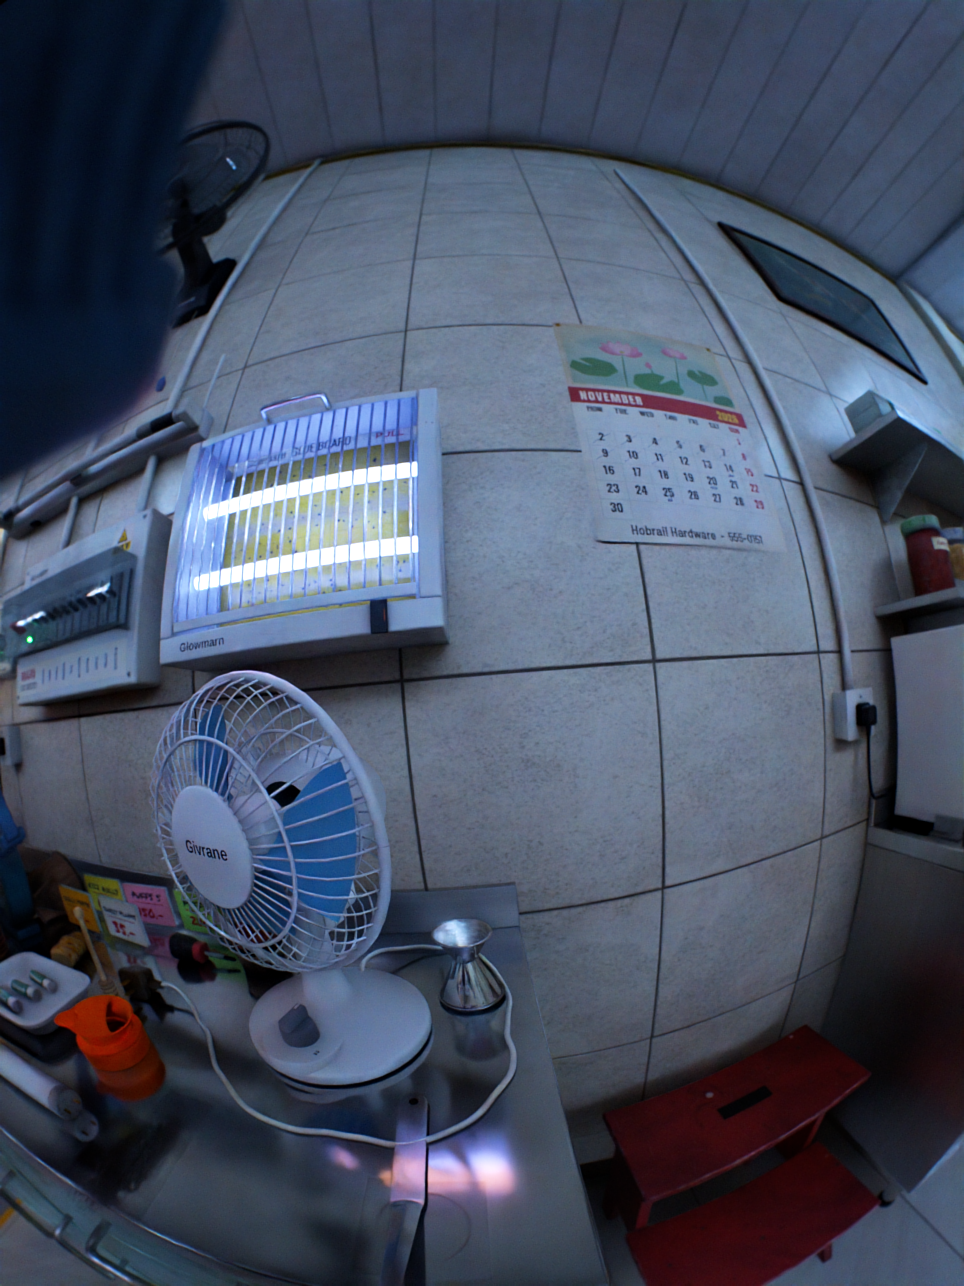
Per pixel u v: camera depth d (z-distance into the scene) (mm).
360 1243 65
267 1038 210
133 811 448
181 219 248
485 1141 154
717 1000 515
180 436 433
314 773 286
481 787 495
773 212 666
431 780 491
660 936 511
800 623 541
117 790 445
